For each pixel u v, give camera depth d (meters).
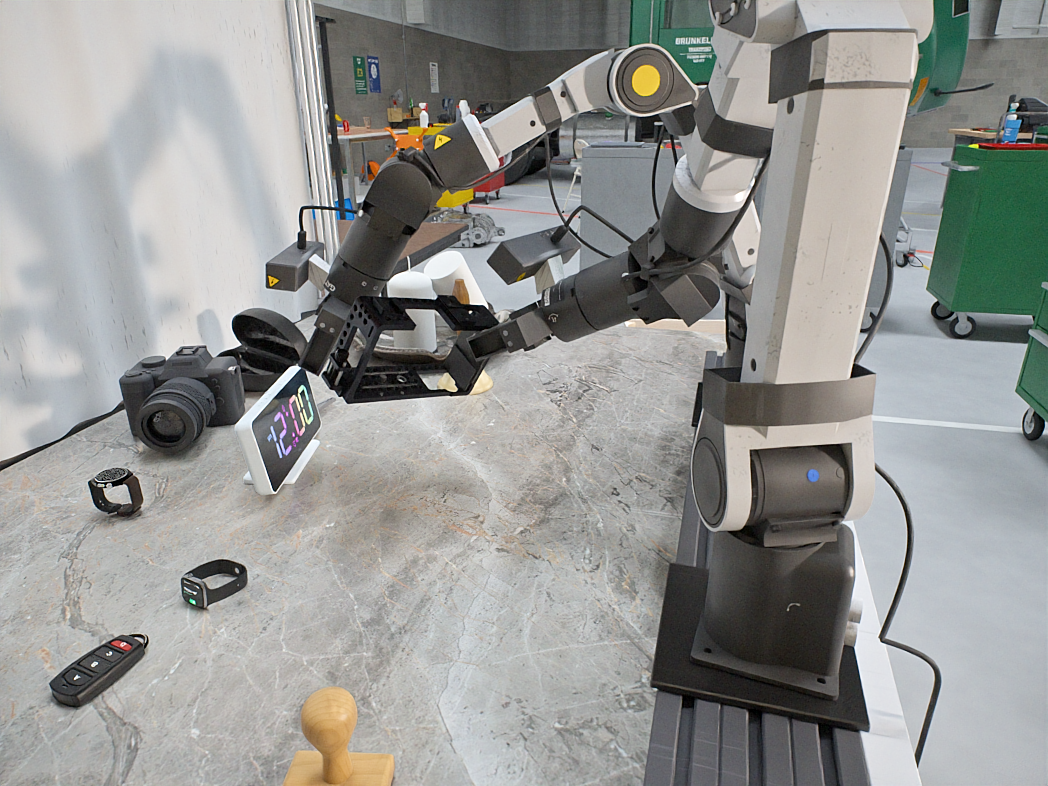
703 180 0.487
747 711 0.429
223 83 1.103
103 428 0.906
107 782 0.432
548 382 1.040
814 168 0.339
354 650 0.534
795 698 0.429
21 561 0.642
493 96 18.328
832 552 0.422
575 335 0.638
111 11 0.906
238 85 1.148
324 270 0.719
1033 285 3.482
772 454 0.411
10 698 0.494
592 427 0.896
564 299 0.620
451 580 0.611
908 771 0.437
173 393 0.821
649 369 1.087
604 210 3.842
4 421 0.820
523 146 10.283
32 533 0.684
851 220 0.353
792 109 0.344
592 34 18.919
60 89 0.856
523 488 0.756
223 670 0.516
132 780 0.433
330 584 0.608
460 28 15.830
